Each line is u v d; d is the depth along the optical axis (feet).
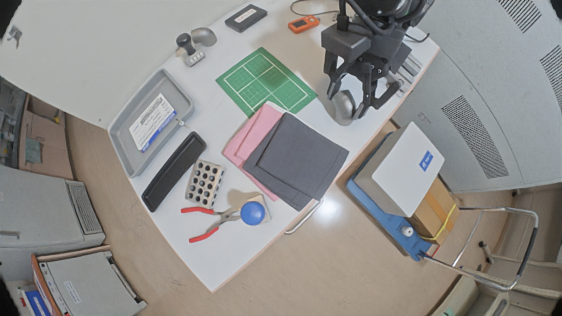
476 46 1.154
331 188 3.661
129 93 1.201
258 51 1.251
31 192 1.377
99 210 3.641
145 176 1.118
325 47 0.605
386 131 3.839
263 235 1.043
